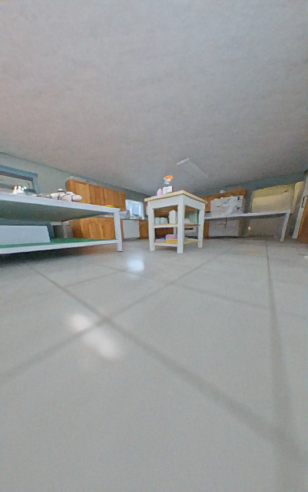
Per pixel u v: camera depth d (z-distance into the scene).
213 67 1.157
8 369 0.237
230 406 0.181
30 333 0.321
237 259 1.071
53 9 0.839
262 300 0.446
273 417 0.169
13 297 0.509
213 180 3.779
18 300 0.487
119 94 1.365
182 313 0.386
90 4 0.824
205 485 0.125
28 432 0.161
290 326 0.325
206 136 2.004
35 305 0.447
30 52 1.035
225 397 0.190
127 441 0.152
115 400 0.190
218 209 3.953
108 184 3.840
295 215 3.441
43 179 2.741
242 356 0.251
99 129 1.821
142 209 5.048
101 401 0.189
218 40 0.993
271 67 1.166
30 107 1.483
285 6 0.848
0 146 2.124
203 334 0.306
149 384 0.209
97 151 2.312
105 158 2.536
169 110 1.559
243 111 1.594
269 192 4.734
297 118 1.714
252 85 1.309
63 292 0.542
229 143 2.178
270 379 0.211
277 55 1.087
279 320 0.347
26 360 0.253
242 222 4.198
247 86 1.317
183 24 0.912
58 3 0.818
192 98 1.424
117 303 0.448
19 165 2.458
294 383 0.205
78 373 0.227
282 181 3.533
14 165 2.411
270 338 0.291
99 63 1.112
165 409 0.179
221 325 0.334
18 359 0.255
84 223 2.850
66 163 2.684
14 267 0.976
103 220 3.172
